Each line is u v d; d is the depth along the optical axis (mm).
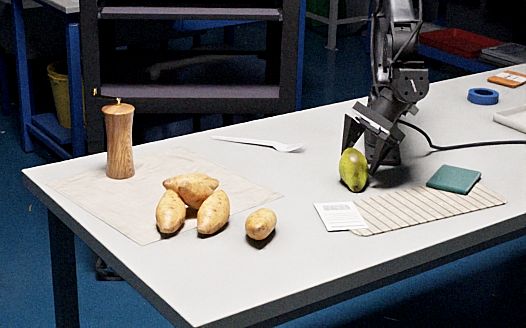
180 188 1625
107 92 2917
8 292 3031
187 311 1372
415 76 1689
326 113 2221
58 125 4026
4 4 4179
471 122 2191
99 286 3084
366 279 1526
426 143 2052
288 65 2835
